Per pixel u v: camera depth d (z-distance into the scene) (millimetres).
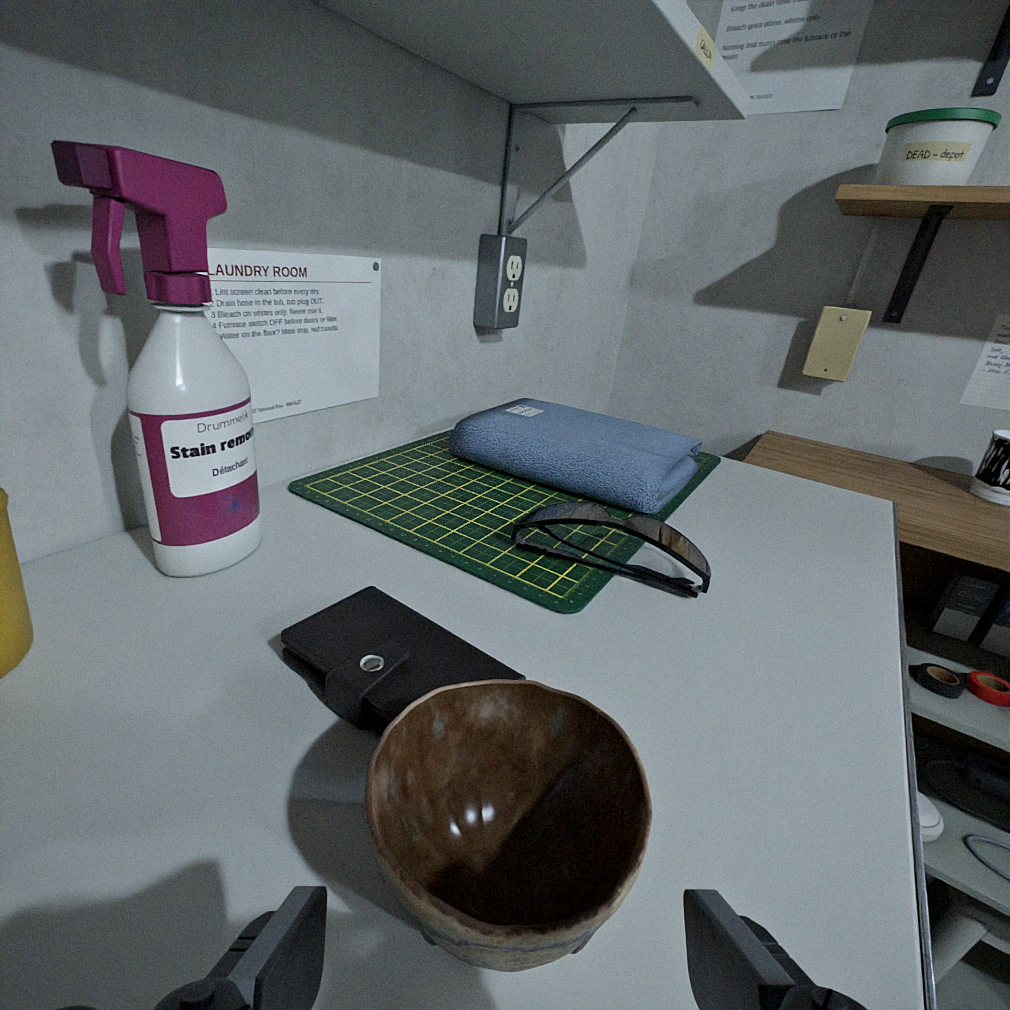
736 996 102
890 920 213
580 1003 180
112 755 244
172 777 237
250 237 432
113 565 374
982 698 779
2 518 267
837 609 413
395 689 270
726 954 106
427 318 634
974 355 860
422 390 668
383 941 190
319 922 124
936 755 1010
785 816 249
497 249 659
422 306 621
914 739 1041
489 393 796
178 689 282
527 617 368
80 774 235
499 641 342
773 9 869
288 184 444
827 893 220
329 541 432
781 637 374
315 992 122
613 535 482
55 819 217
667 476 570
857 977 195
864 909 216
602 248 953
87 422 377
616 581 420
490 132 624
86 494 391
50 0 302
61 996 170
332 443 573
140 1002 170
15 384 339
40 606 329
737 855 230
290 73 419
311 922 119
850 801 260
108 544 397
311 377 521
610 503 535
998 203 662
